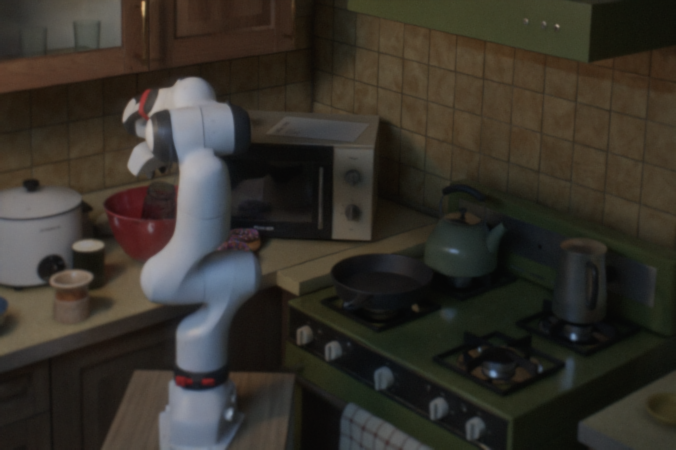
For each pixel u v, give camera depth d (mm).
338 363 2811
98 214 3327
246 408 2603
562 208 3106
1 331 2636
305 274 3016
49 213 2846
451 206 3291
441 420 2560
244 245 3075
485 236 3048
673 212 2847
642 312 2840
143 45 2932
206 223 2358
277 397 2656
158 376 2735
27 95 3140
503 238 3153
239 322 3025
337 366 2842
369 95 3632
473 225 3049
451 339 2753
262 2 3225
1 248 2838
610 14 2411
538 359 2667
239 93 3637
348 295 2816
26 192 2921
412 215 3483
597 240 2919
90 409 2755
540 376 2569
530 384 2548
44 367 2645
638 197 2919
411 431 2632
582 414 2581
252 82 3665
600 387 2614
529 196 3187
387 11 2814
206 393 2462
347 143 3225
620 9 2433
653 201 2887
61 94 3209
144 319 2766
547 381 2564
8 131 3120
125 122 2735
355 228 3222
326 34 3756
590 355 2695
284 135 3278
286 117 3469
